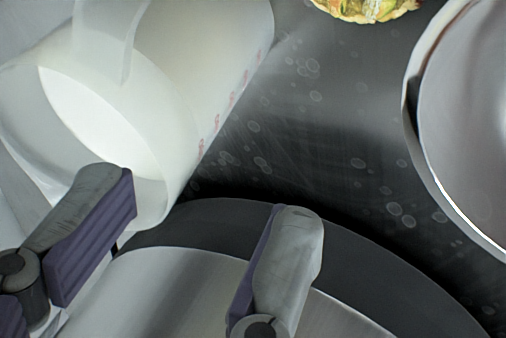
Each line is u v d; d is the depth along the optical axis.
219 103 0.329
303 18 0.363
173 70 0.305
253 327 0.149
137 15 0.262
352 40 0.357
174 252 0.441
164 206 0.332
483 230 0.310
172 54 0.309
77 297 0.732
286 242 0.168
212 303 0.400
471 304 0.450
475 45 0.289
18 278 0.160
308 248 0.169
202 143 0.322
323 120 0.403
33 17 0.463
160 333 0.393
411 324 0.404
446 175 0.304
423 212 0.415
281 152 0.438
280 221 0.173
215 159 0.473
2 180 0.636
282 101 0.409
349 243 0.426
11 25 0.480
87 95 0.340
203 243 0.435
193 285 0.413
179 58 0.311
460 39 0.274
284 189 0.460
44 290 0.168
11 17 0.474
